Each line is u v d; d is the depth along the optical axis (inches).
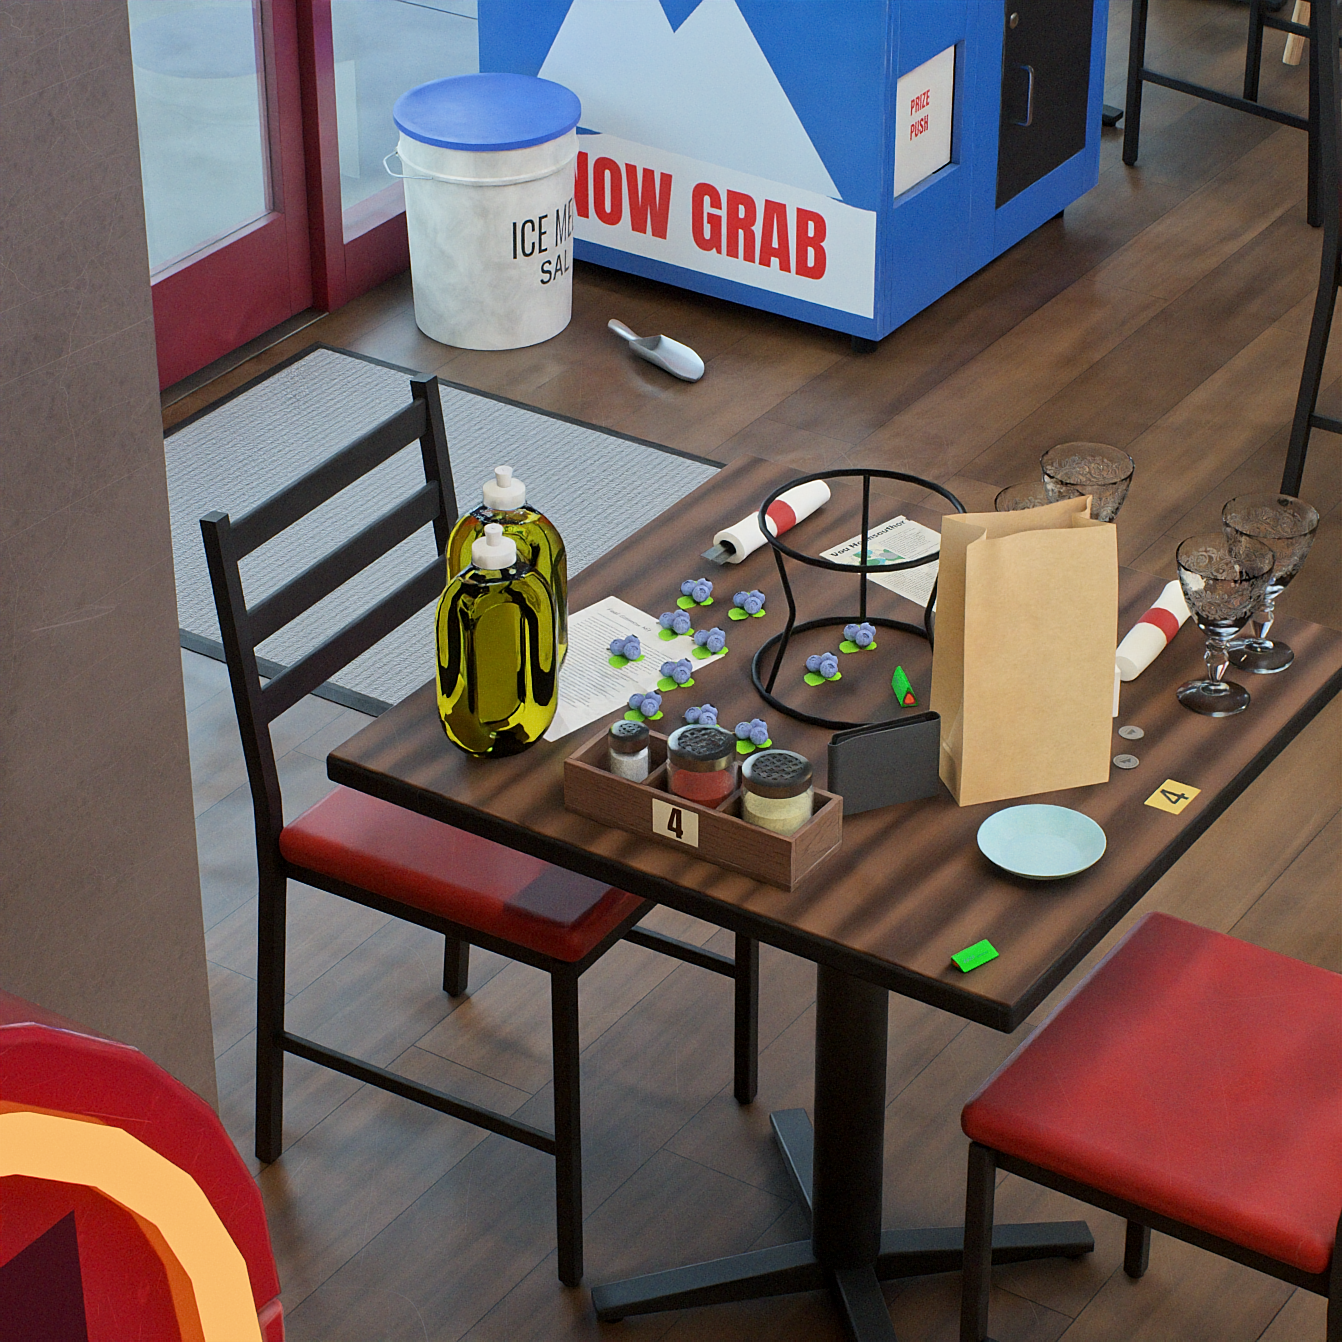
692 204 235.63
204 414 226.87
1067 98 245.82
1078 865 129.92
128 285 63.29
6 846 64.74
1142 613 146.04
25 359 61.50
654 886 129.95
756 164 231.31
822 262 231.68
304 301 239.61
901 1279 155.65
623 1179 161.58
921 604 146.69
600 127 237.20
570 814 133.22
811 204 230.21
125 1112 51.65
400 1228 158.66
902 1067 168.70
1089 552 130.45
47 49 59.80
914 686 141.11
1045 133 244.41
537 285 234.13
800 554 135.71
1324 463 221.52
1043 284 244.29
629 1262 156.65
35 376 61.84
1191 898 180.73
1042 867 129.85
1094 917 127.41
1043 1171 136.14
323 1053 157.36
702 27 229.09
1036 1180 136.54
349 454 153.50
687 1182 161.39
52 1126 49.46
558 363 233.85
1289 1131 134.33
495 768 135.98
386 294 243.09
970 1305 140.22
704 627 145.13
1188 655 143.14
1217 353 234.96
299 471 220.12
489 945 149.67
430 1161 162.71
